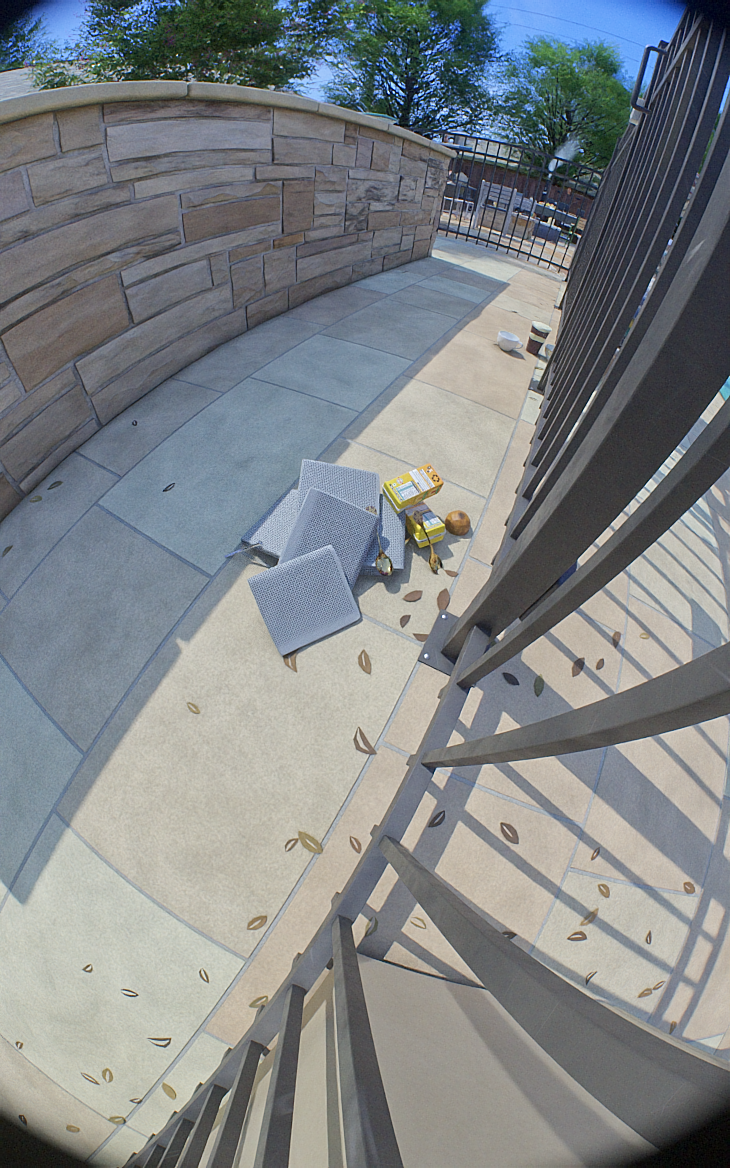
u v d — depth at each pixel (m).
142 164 0.444
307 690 0.566
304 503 0.602
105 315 0.670
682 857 0.411
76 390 0.719
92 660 0.543
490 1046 0.158
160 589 0.630
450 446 0.904
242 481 0.781
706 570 0.790
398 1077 0.107
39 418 0.654
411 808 0.361
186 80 1.681
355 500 0.672
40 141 0.217
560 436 0.499
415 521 0.664
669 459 1.059
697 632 0.679
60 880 0.336
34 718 0.469
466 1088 0.094
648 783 0.499
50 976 0.224
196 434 0.857
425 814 0.477
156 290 0.756
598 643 0.648
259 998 0.293
